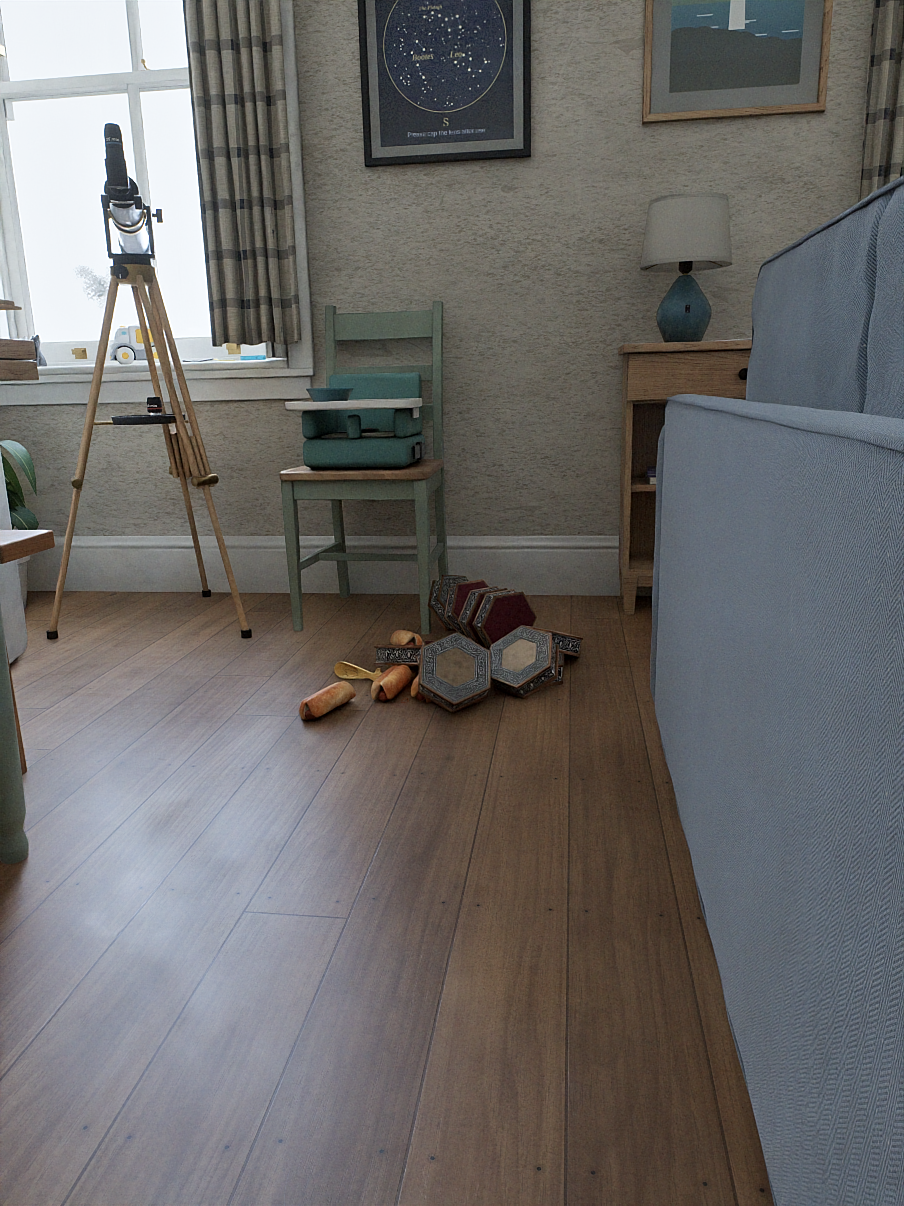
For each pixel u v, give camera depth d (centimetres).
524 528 285.9
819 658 54.5
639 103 251.3
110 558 306.5
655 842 133.2
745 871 76.7
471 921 114.8
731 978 82.5
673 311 242.8
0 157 308.0
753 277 258.3
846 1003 49.1
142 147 301.9
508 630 228.2
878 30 233.1
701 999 99.4
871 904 45.2
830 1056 51.8
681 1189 76.2
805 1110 56.1
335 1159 80.0
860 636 46.8
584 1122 83.3
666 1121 83.2
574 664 217.4
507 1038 94.2
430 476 239.4
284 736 177.2
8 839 130.9
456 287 270.5
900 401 75.7
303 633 250.7
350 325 272.1
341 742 173.5
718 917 90.4
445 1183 77.3
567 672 211.6
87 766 165.4
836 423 55.6
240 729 181.4
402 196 266.2
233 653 233.5
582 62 250.8
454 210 265.2
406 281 272.1
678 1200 75.2
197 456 243.0
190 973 106.0
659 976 103.4
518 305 269.3
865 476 46.3
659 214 236.8
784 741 63.7
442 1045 93.5
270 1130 83.3
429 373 268.5
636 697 193.8
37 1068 91.7
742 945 77.9
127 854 133.6
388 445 237.3
